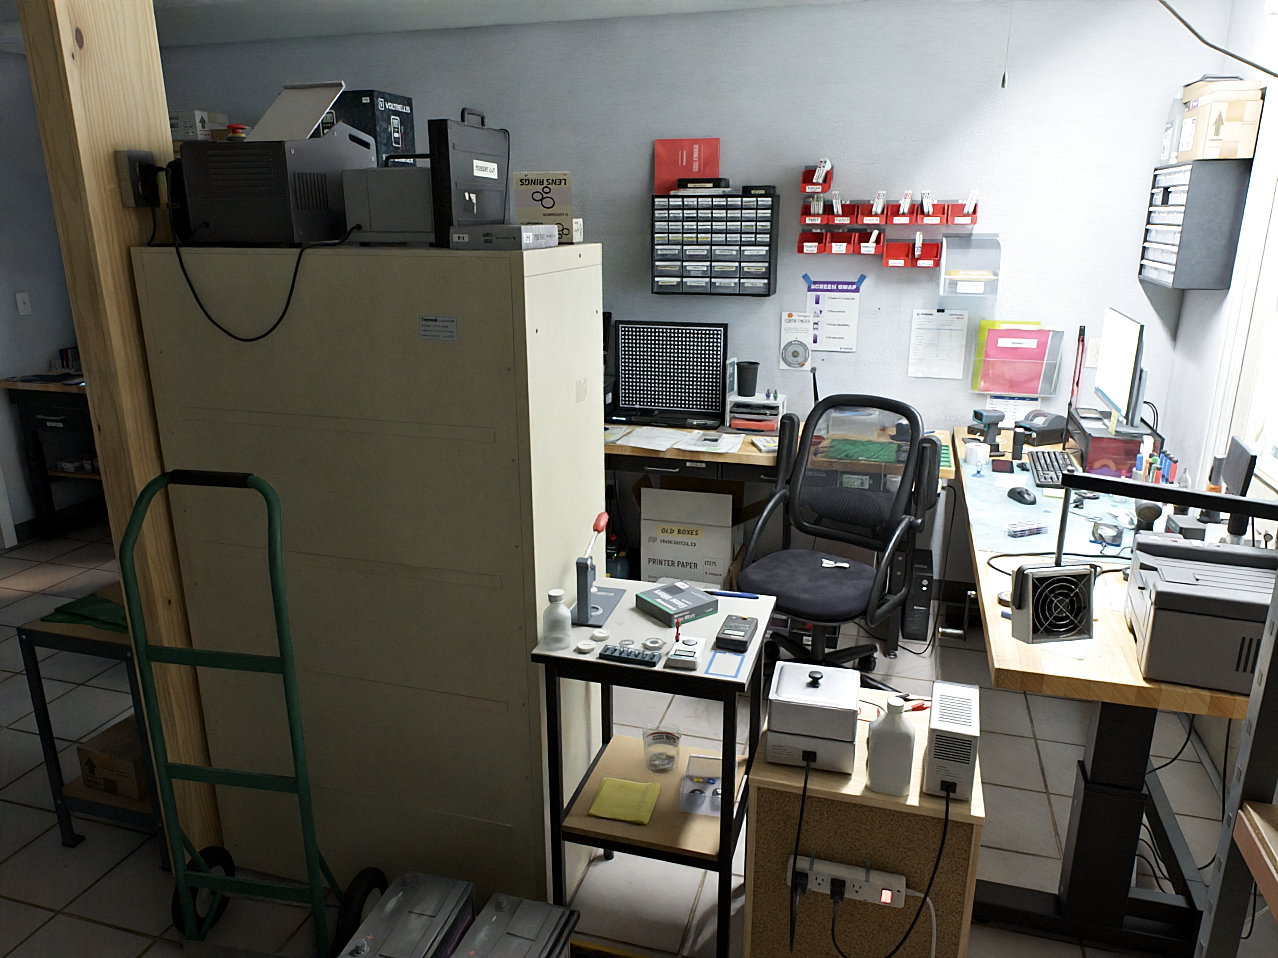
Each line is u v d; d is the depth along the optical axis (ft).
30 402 14.900
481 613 6.376
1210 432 9.765
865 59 11.556
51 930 7.192
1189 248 9.634
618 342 13.025
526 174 6.425
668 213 12.283
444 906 6.003
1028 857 7.977
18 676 11.131
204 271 6.251
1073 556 7.702
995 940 7.070
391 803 7.107
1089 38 10.811
